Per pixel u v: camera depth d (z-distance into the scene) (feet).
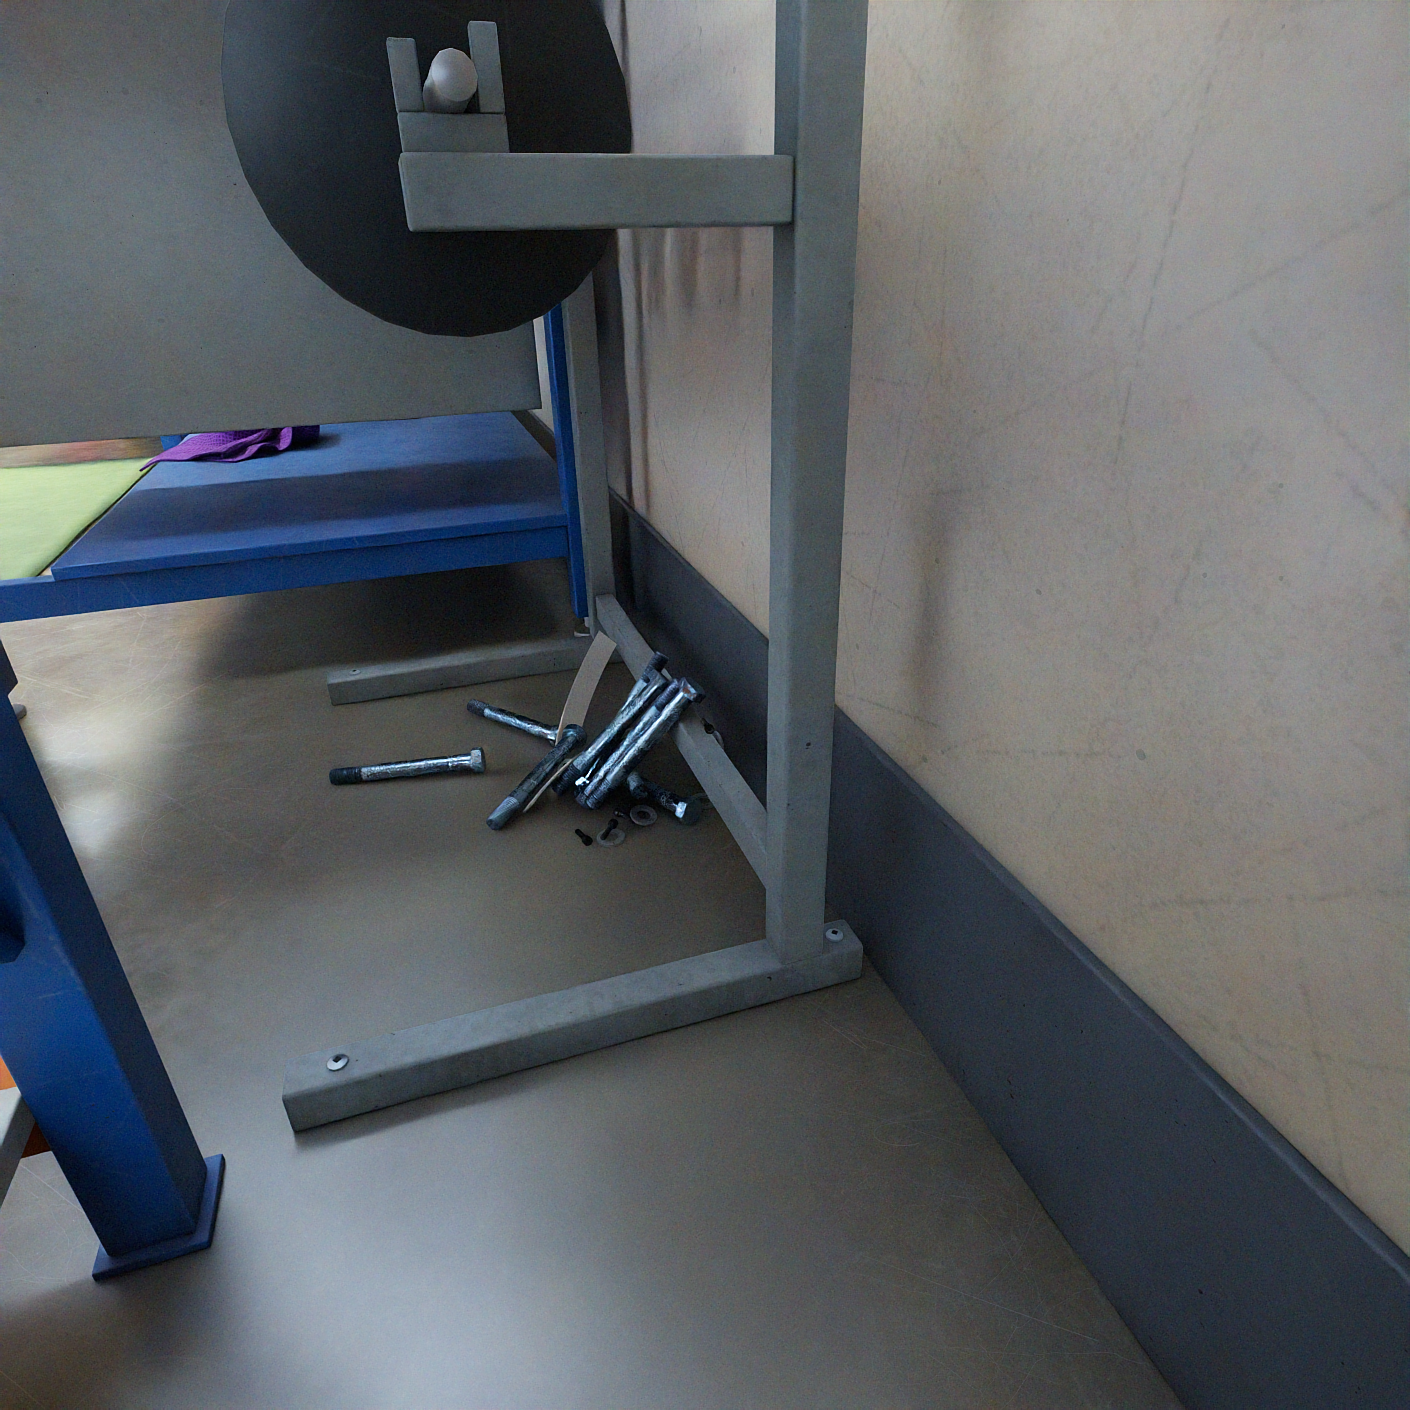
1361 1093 0.933
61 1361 1.328
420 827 2.551
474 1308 1.383
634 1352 1.323
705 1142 1.631
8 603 3.048
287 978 2.026
